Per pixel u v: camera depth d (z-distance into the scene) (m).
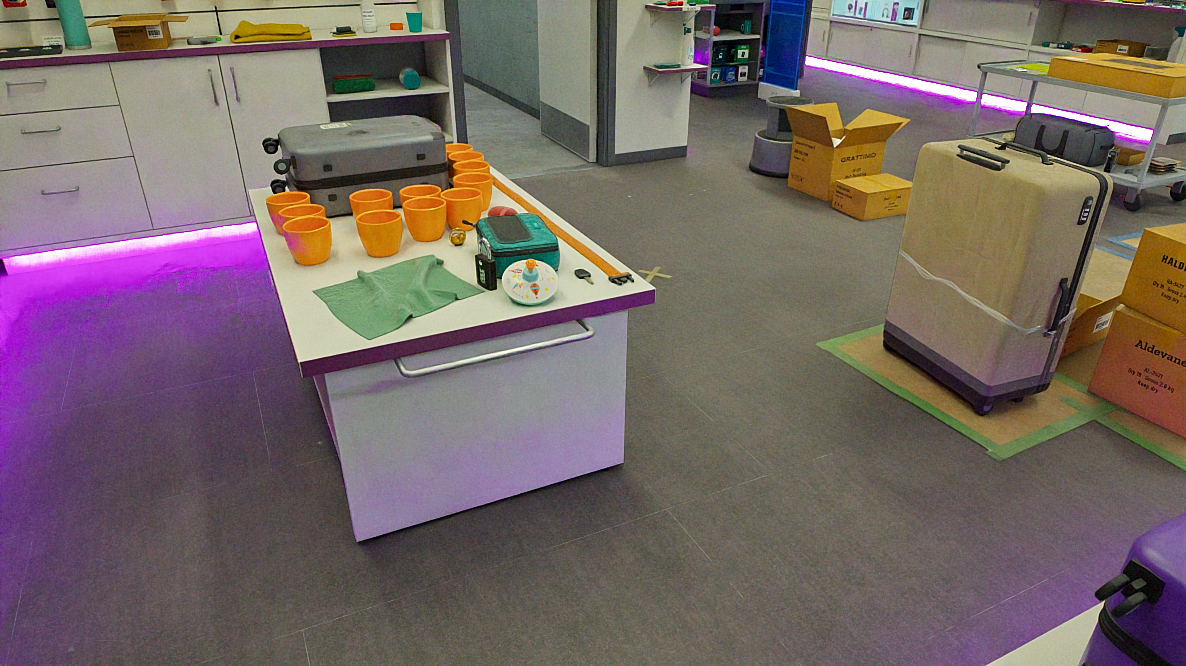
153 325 2.927
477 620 1.685
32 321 2.954
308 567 1.821
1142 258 2.339
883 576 1.802
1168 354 2.282
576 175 4.716
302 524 1.953
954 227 2.352
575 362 1.940
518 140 5.490
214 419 2.368
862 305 3.104
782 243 3.712
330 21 3.831
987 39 6.631
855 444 2.266
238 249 3.623
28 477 2.110
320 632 1.652
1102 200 2.125
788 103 4.556
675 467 2.168
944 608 1.715
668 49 4.735
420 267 1.910
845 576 1.802
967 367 2.390
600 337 1.941
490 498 2.008
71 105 3.142
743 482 2.110
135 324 2.934
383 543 1.895
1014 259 2.161
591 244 2.148
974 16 6.703
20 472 2.129
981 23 6.656
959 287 2.371
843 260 3.525
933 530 1.940
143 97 3.244
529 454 2.002
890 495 2.061
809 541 1.906
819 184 4.303
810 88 7.356
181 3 3.523
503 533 1.929
